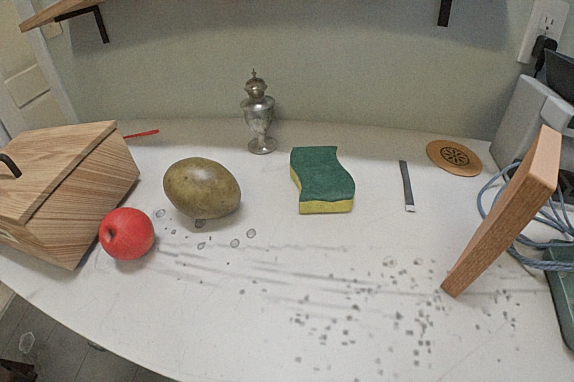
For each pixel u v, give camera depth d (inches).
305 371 7.01
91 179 10.43
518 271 8.43
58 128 12.15
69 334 37.80
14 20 29.48
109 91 19.63
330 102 17.05
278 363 7.25
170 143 17.37
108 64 17.63
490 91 13.33
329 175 12.17
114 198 12.11
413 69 14.00
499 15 10.00
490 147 14.50
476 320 7.39
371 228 10.97
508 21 10.01
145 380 33.24
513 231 5.30
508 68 11.88
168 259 10.36
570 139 9.36
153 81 18.31
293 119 18.64
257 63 16.04
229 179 10.75
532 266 7.94
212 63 16.54
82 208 9.96
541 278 7.94
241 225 11.57
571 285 7.22
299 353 7.46
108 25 15.10
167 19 14.52
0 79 30.89
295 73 16.06
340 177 11.93
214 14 13.99
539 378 5.27
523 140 10.80
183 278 9.68
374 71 14.78
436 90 14.51
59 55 17.36
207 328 8.18
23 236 7.85
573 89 7.45
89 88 19.68
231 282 9.51
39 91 39.98
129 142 18.18
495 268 8.75
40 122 42.08
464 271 7.26
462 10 10.62
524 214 4.88
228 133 17.67
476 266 6.76
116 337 7.79
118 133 11.97
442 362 6.61
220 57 16.13
